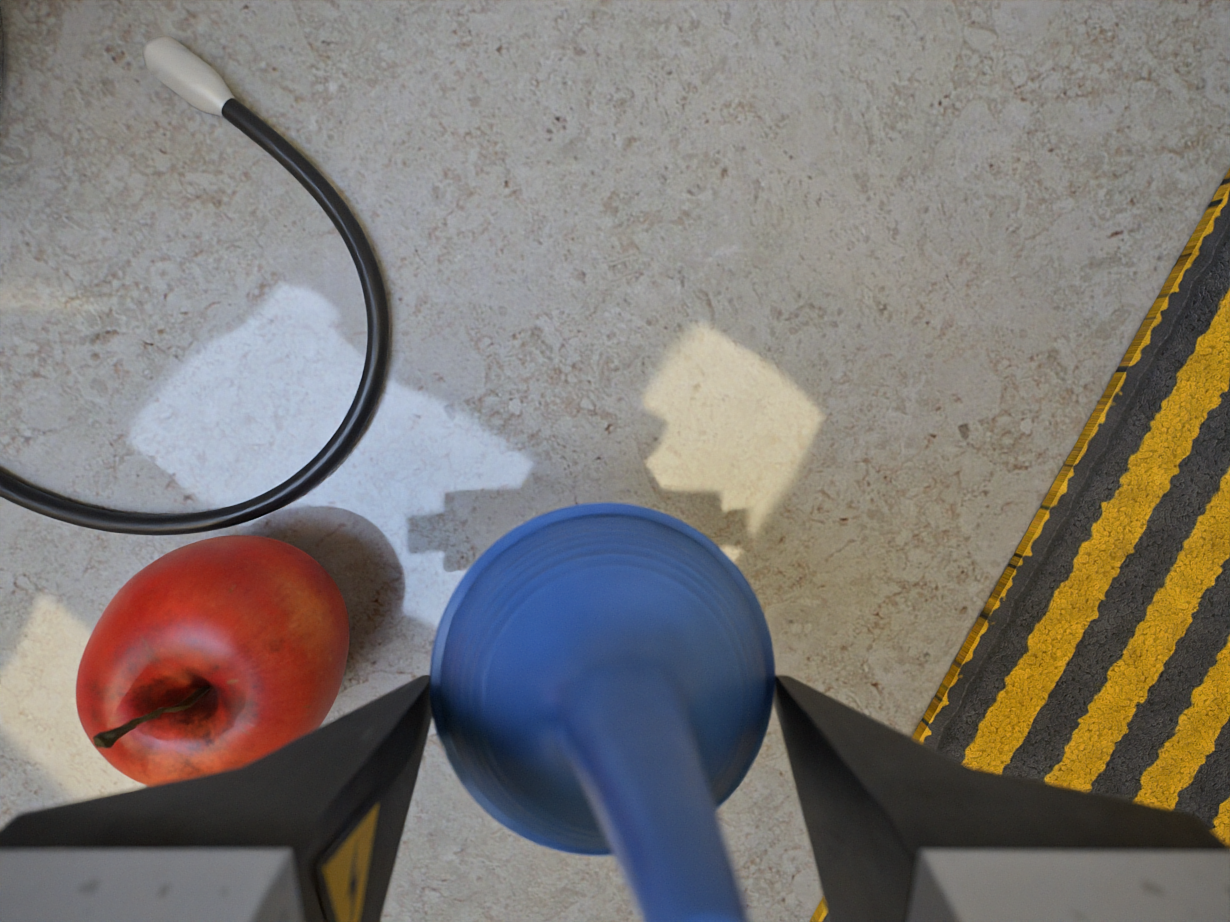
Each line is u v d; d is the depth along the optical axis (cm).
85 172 19.9
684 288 20.9
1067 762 22.9
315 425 21.0
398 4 19.6
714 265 20.9
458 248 20.5
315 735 10.7
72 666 21.7
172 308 20.5
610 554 12.0
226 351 20.7
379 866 10.3
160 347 20.6
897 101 20.5
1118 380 21.5
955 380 21.6
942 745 22.7
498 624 11.7
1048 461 22.1
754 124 20.4
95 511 20.7
